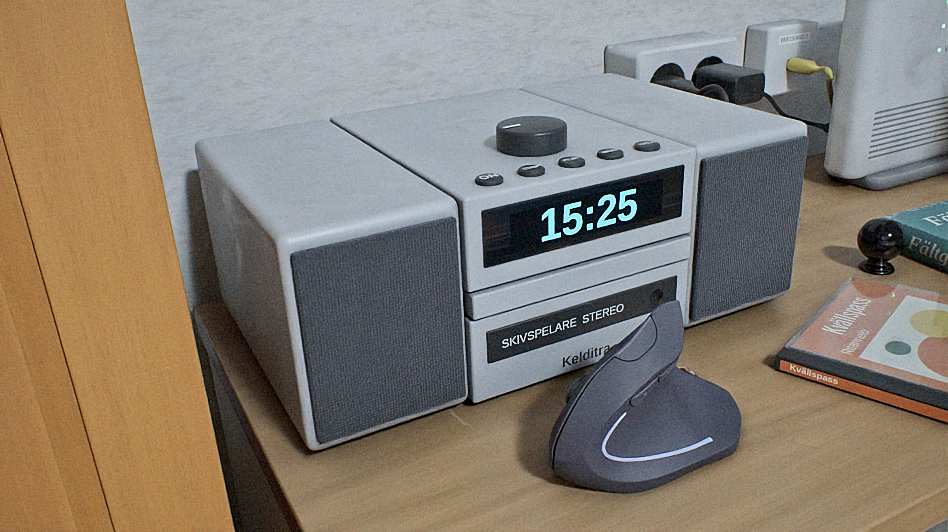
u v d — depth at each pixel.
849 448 0.417
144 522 0.309
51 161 0.252
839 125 0.741
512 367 0.461
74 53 0.245
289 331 0.395
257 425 0.460
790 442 0.424
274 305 0.411
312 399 0.406
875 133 0.739
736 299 0.528
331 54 0.598
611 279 0.471
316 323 0.391
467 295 0.435
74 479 0.296
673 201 0.473
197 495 0.316
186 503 0.315
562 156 0.466
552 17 0.673
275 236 0.379
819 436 0.428
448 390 0.443
